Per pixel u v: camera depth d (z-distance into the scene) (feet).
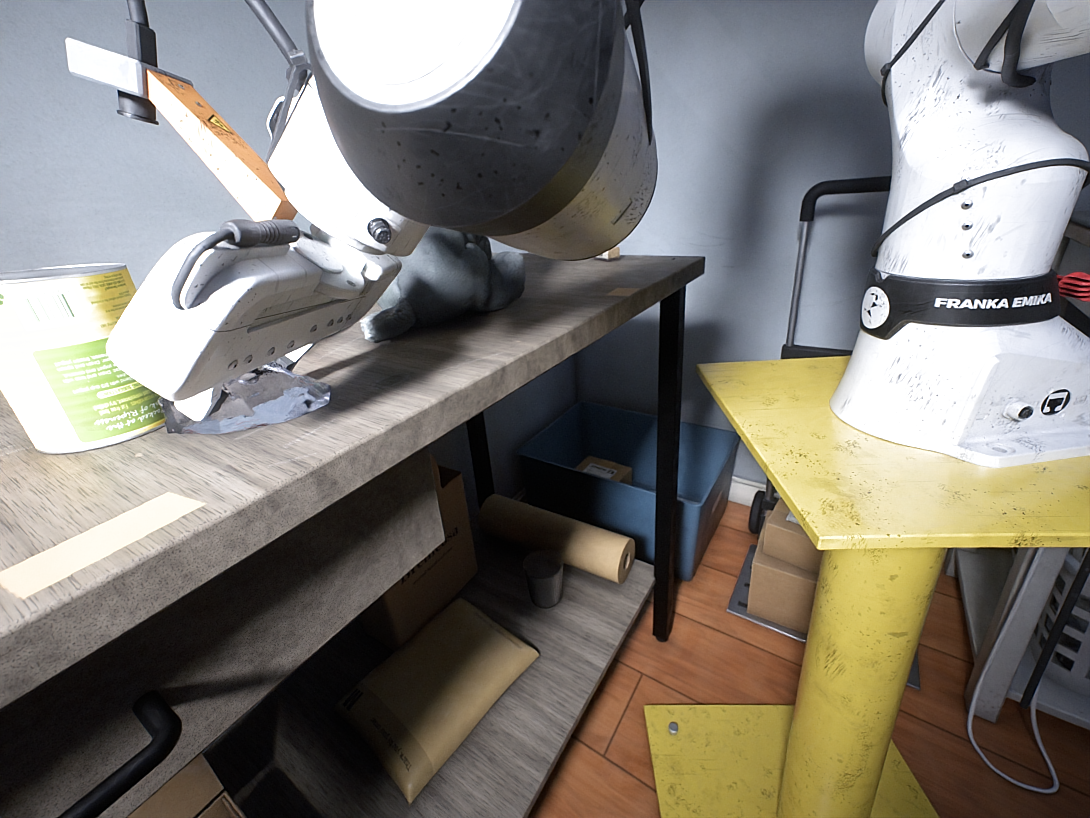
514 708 2.700
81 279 0.914
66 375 0.926
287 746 2.614
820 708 1.994
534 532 3.667
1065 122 3.072
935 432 1.341
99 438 0.980
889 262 1.363
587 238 0.727
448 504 3.261
